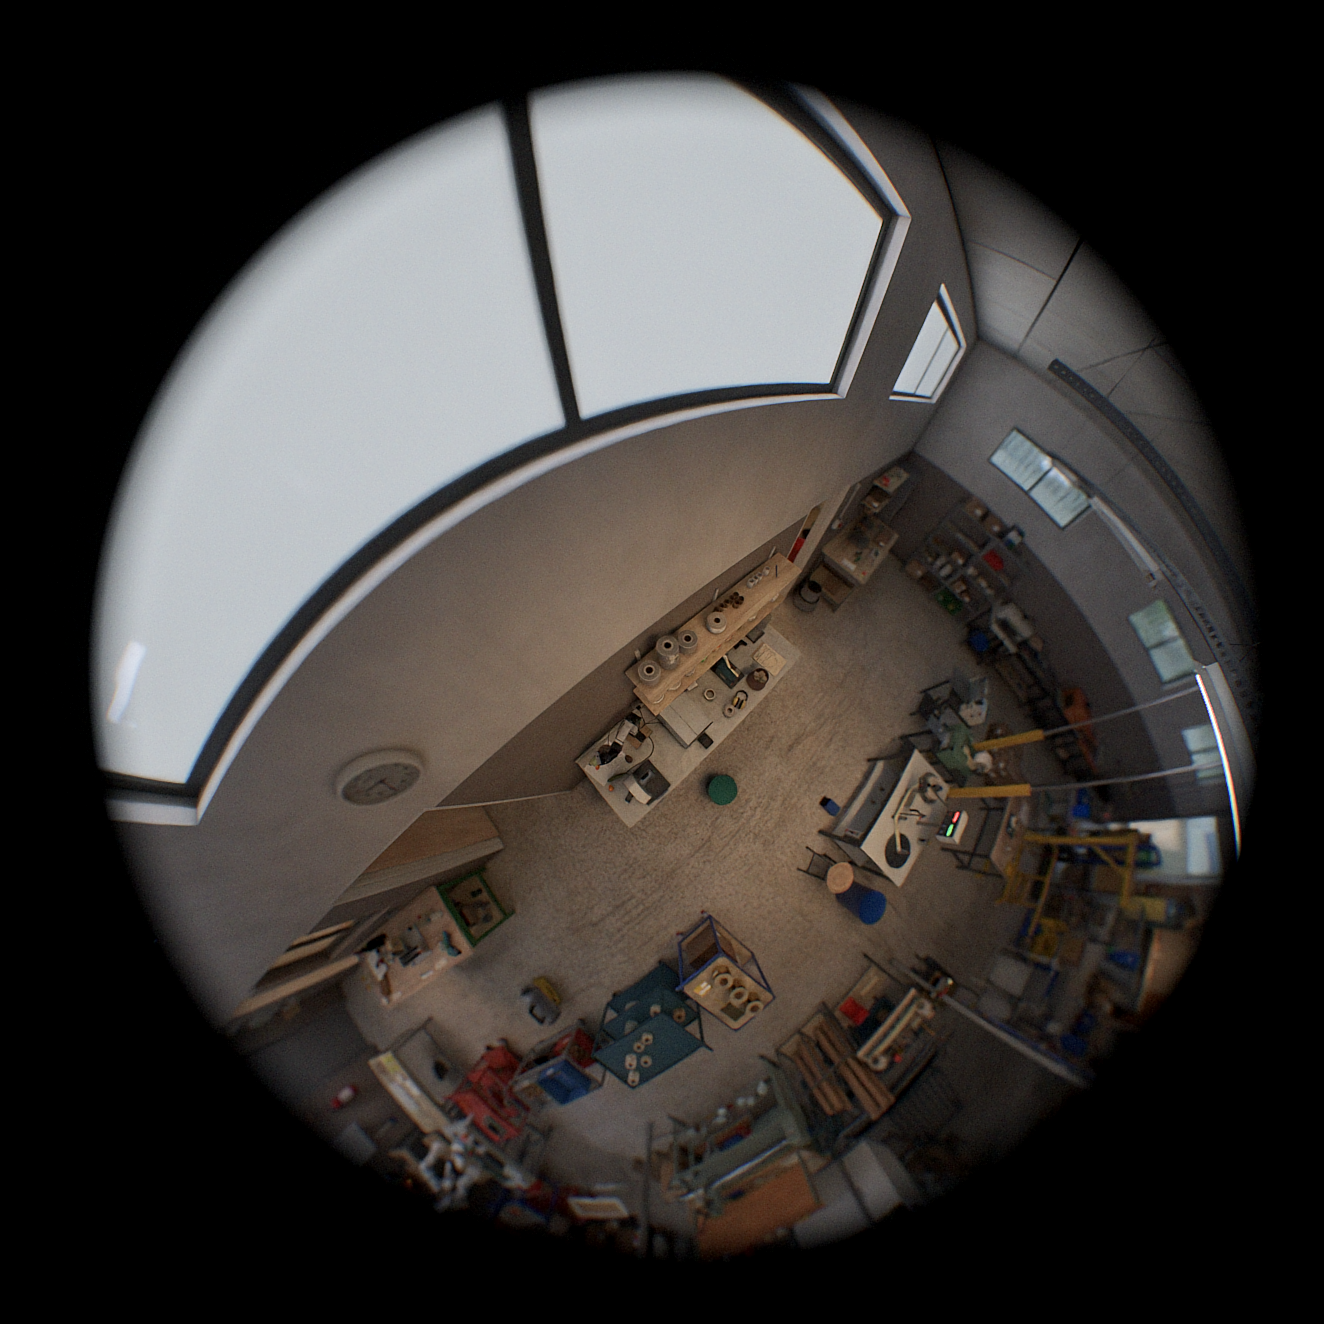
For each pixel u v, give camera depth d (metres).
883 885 2.393
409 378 0.204
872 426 1.378
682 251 0.241
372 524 0.316
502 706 0.910
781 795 2.883
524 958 1.977
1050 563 2.172
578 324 0.302
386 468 0.276
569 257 0.184
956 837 1.442
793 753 3.082
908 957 1.933
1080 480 0.787
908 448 2.875
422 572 0.402
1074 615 2.101
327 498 0.221
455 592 0.492
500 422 0.373
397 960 1.162
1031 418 1.351
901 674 3.567
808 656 3.617
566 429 0.469
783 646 2.637
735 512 1.120
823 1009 1.760
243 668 0.192
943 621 4.079
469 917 1.907
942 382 1.756
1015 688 3.353
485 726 0.904
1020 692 3.323
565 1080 1.013
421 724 0.635
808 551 3.039
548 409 0.416
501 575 0.561
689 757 2.188
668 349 0.446
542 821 2.665
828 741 3.145
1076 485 0.900
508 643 0.732
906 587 4.344
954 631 4.004
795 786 2.924
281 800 0.294
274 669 0.251
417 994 1.462
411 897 1.394
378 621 0.378
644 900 2.387
